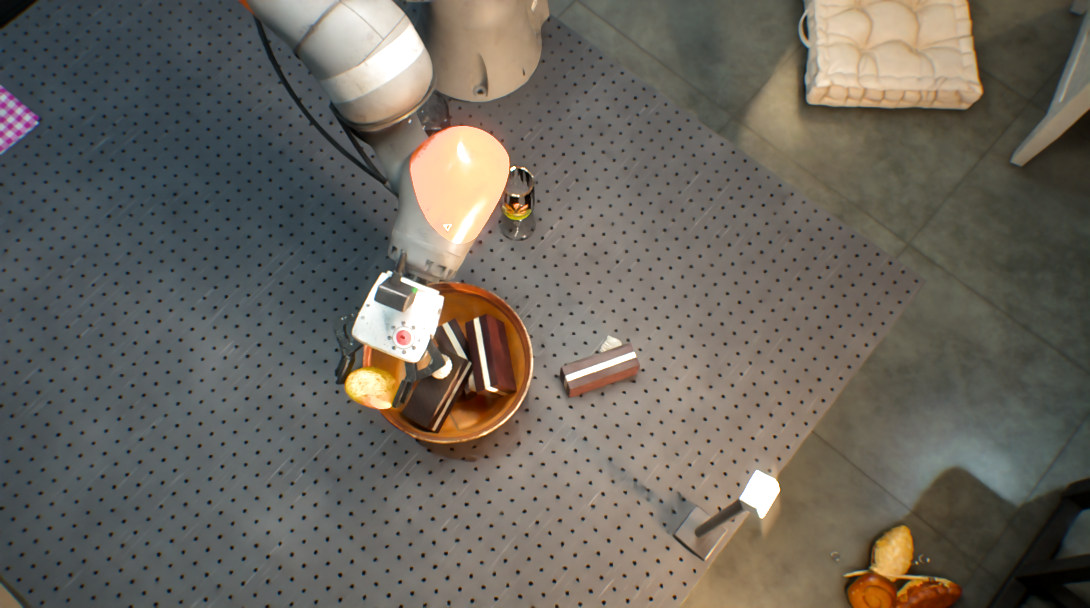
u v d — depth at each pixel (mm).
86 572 1434
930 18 2750
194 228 1627
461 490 1484
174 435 1505
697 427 1526
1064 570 2068
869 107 2763
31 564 1436
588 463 1502
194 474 1485
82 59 1735
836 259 1632
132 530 1455
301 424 1515
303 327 1570
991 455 2422
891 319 1596
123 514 1463
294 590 1429
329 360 1552
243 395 1529
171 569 1437
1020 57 2828
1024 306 2561
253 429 1511
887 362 2500
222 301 1583
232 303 1582
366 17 1114
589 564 1450
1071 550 2347
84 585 1427
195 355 1551
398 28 1135
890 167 2697
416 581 1437
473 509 1474
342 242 1624
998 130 2744
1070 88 2479
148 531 1455
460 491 1483
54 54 1737
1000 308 2558
